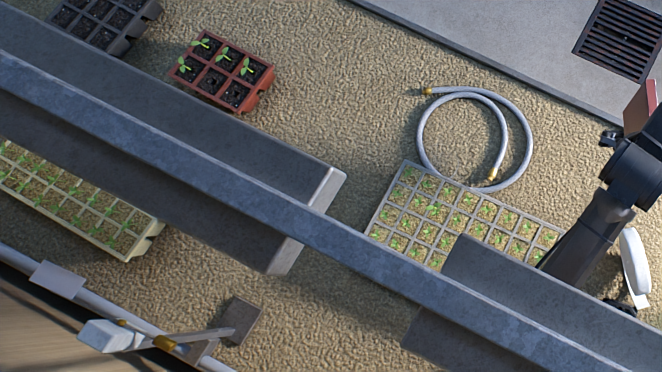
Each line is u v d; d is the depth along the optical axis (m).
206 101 1.128
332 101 1.136
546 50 2.033
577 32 2.056
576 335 0.492
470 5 2.074
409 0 2.073
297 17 1.184
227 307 1.023
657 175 0.601
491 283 0.502
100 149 0.525
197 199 0.515
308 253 1.054
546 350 0.464
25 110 0.533
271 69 1.098
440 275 0.481
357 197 1.085
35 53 0.549
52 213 0.986
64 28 1.112
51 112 0.508
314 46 1.167
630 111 0.945
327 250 0.482
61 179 1.029
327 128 1.120
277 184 0.521
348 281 1.041
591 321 0.495
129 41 1.159
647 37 2.059
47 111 0.509
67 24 1.114
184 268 1.040
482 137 1.124
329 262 1.050
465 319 0.469
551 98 1.150
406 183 1.044
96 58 0.549
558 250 0.618
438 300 0.473
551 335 0.468
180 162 0.499
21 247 1.043
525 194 1.095
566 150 1.122
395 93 1.145
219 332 0.960
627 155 0.606
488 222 1.028
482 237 1.022
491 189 1.081
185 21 1.174
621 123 1.126
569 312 0.497
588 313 0.497
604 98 1.989
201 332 0.917
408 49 1.171
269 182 0.521
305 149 1.107
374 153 1.109
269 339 1.010
